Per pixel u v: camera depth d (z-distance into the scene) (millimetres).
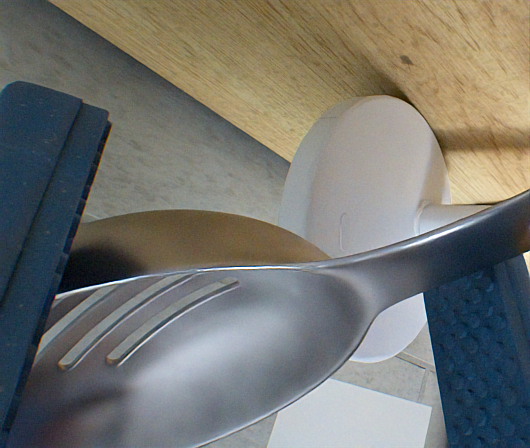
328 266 92
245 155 482
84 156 67
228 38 354
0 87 346
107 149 392
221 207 458
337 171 299
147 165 414
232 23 340
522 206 89
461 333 106
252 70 381
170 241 86
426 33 312
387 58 339
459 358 104
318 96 393
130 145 405
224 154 465
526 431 87
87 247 83
